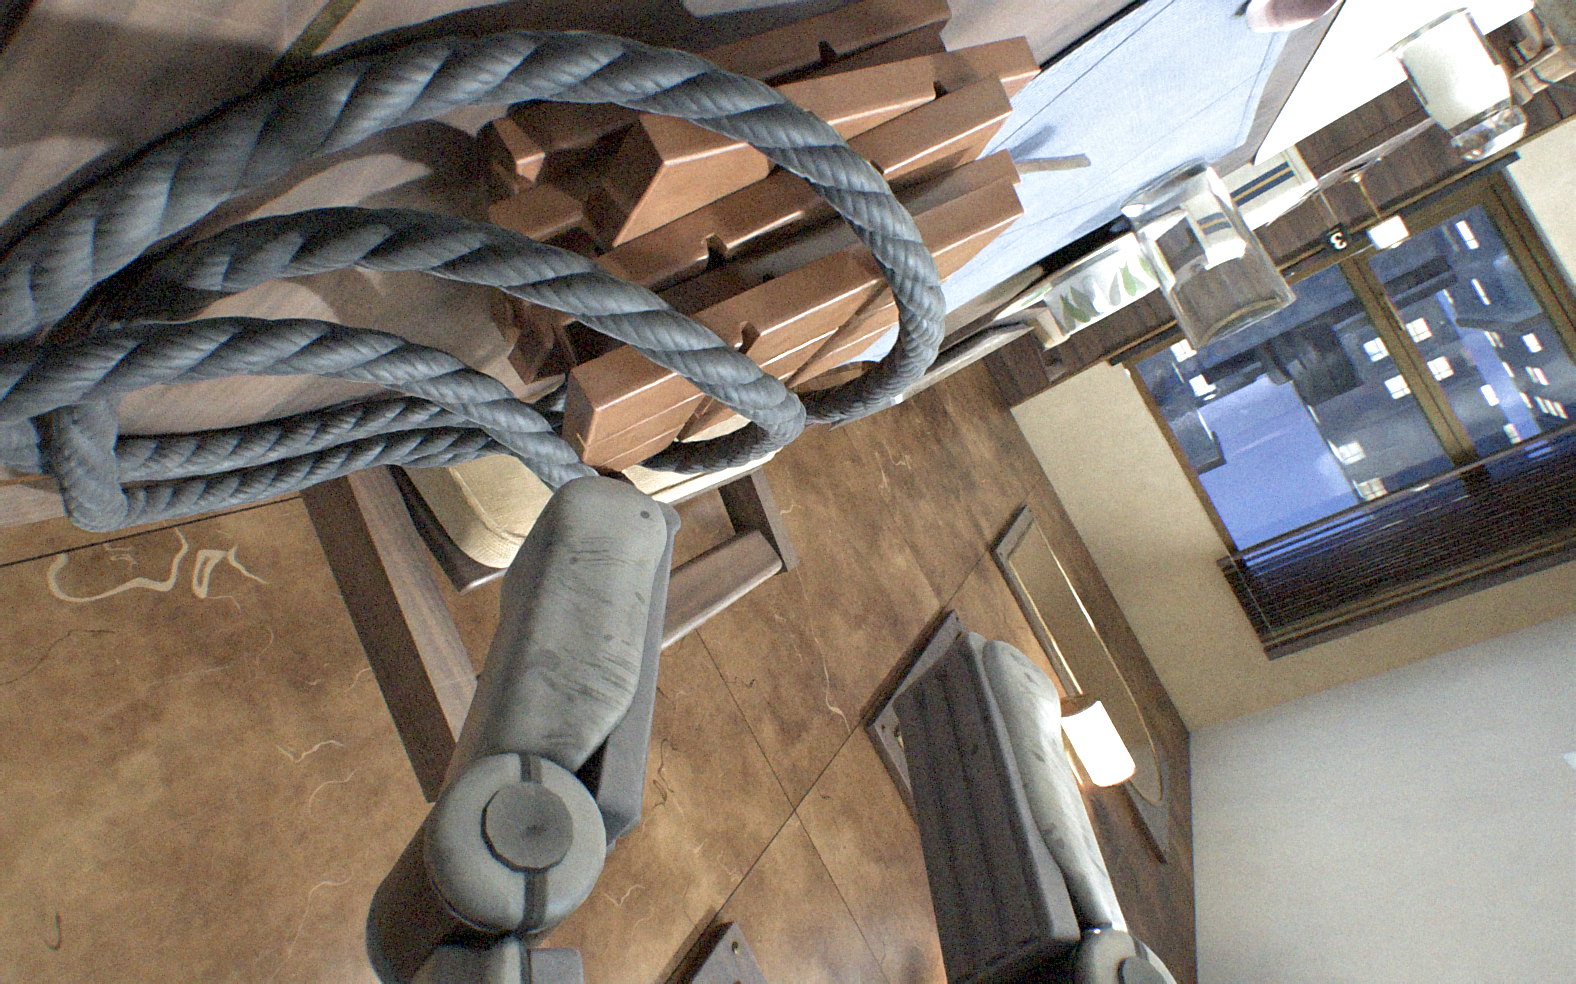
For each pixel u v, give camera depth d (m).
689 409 0.191
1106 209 0.599
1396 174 2.997
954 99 0.159
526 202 0.151
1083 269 0.732
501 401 0.158
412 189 0.148
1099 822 2.258
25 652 0.621
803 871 1.207
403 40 0.114
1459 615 3.178
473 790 0.060
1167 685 3.631
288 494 0.842
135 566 0.704
